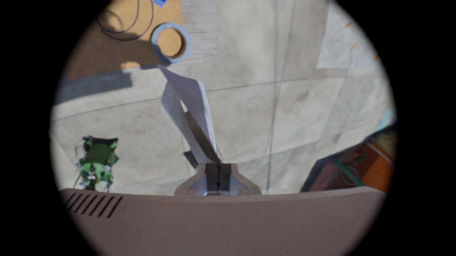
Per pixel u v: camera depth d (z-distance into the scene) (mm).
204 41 473
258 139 2140
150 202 70
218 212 66
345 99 2325
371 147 3632
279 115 2003
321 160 3319
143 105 1339
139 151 1598
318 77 1848
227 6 1101
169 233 55
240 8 1137
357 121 2927
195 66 1301
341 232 54
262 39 1348
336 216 62
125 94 1229
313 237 53
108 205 66
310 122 2333
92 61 388
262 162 2511
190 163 1961
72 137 1245
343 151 3533
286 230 57
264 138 2172
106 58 399
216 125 1748
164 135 1593
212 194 2075
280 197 75
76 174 1469
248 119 1860
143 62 444
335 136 2912
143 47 421
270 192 3319
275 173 2885
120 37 383
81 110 1157
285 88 1774
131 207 66
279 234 56
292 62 1597
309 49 1567
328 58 1718
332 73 1890
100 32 354
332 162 3657
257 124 1962
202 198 74
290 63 1596
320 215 63
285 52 1500
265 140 2206
